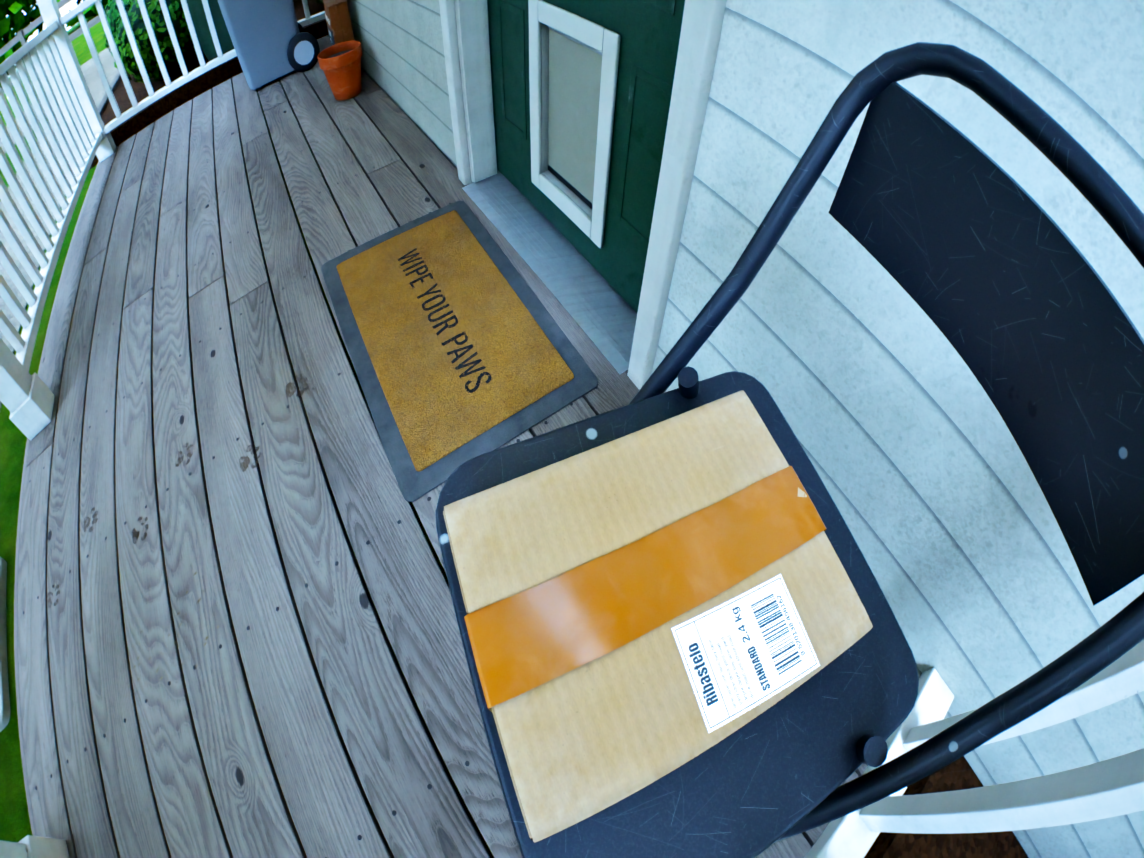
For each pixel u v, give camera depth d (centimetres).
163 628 71.8
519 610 26.4
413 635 77.6
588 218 114.4
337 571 81.9
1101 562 19.7
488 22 111.2
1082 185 16.8
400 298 116.0
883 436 58.6
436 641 77.5
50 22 109.5
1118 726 33.2
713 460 32.1
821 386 65.3
